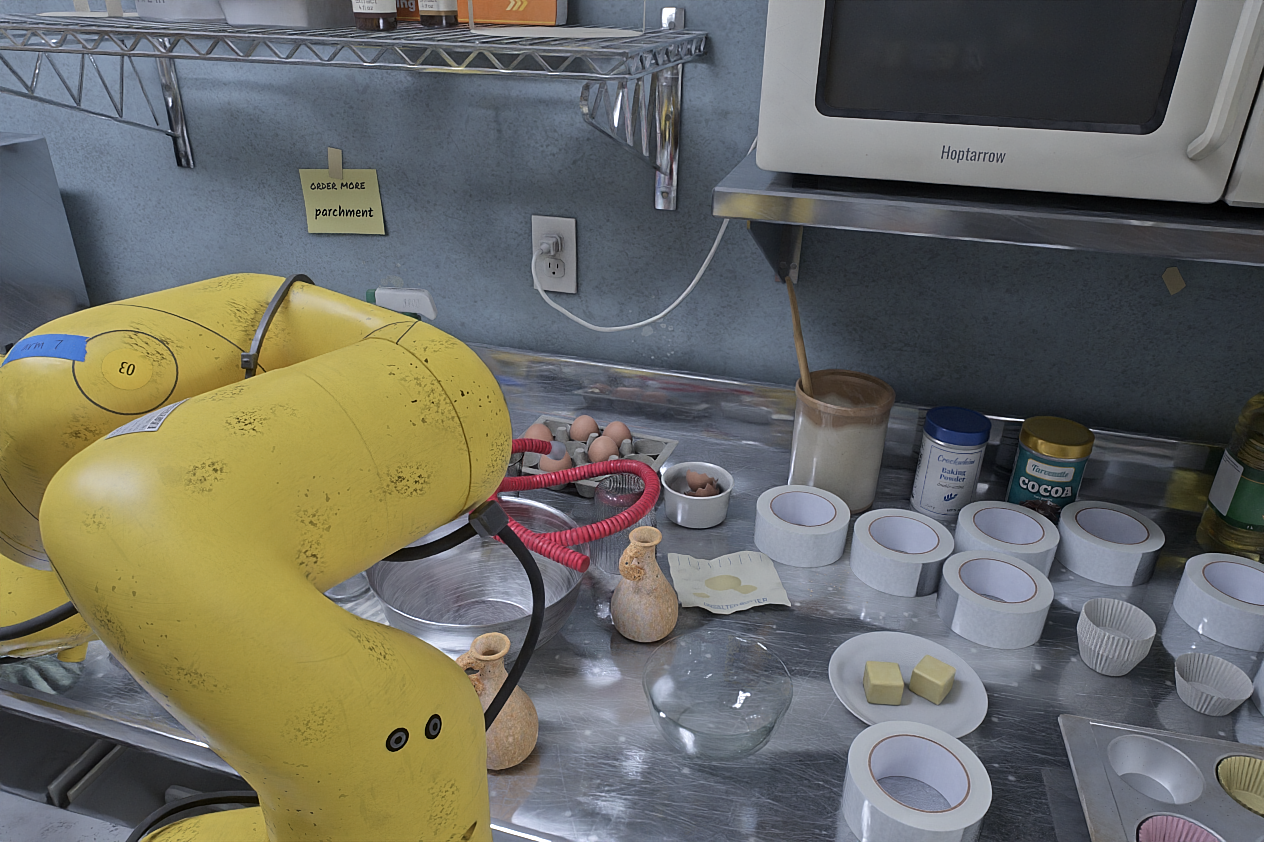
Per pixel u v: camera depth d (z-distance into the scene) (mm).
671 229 1279
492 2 1142
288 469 295
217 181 1470
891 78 746
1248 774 772
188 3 1054
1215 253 710
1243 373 1140
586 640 942
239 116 1405
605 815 746
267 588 267
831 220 787
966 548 1058
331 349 396
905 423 1254
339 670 273
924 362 1254
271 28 983
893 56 739
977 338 1219
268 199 1456
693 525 1130
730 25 1140
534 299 1392
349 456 311
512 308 1410
